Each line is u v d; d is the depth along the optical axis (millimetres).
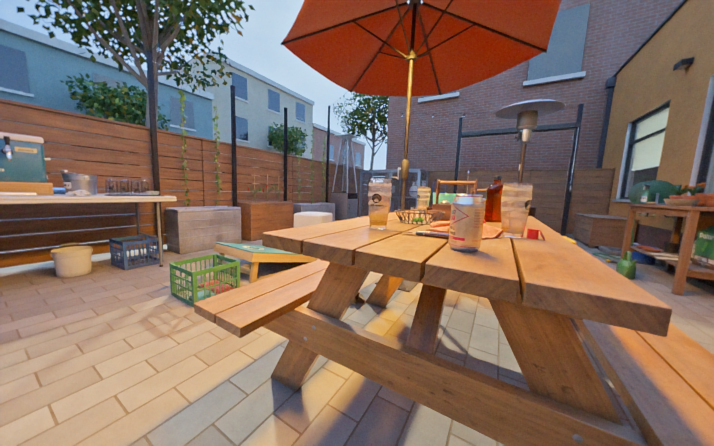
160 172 3112
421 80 2855
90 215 2615
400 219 968
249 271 2225
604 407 522
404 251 504
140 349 1269
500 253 518
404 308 1828
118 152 2757
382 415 947
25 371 1097
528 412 564
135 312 1631
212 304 882
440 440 859
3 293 1827
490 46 2205
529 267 423
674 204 2561
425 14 2146
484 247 572
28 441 805
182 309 1691
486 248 562
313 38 2157
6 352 1211
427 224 954
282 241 614
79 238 2560
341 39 2234
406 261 446
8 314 1550
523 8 1675
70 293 1869
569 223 5576
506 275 375
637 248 3158
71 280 2110
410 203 7488
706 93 2931
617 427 504
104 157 2664
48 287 1956
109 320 1524
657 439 447
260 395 1016
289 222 4548
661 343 744
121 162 2786
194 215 3117
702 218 2795
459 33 2076
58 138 2379
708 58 2959
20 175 1848
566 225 5478
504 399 587
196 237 3163
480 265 424
